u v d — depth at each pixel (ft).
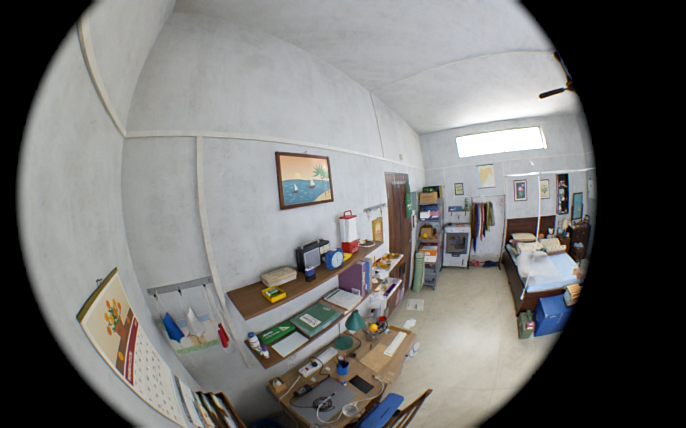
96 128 0.584
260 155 2.590
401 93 5.579
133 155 1.368
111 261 0.773
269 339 2.073
